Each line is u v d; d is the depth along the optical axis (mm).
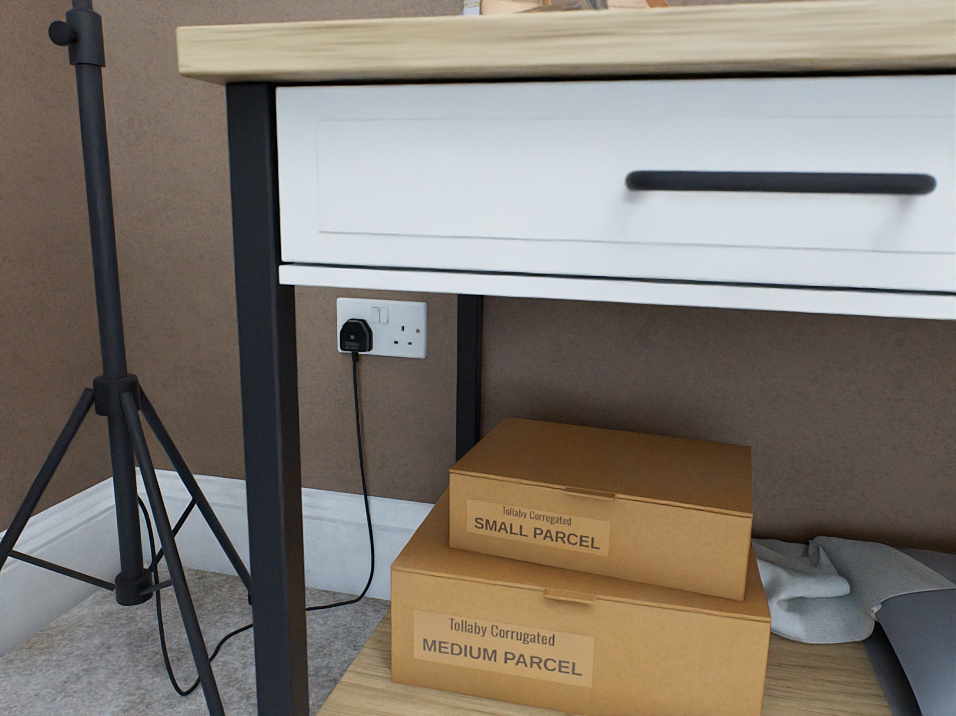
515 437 793
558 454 744
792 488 1036
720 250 417
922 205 386
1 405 1045
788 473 1033
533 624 658
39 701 964
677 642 630
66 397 1158
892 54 353
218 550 1284
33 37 1053
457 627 676
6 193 1028
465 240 453
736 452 760
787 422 1020
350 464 1205
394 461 1184
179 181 1179
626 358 1057
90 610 1172
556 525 675
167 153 1174
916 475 992
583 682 658
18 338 1064
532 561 690
